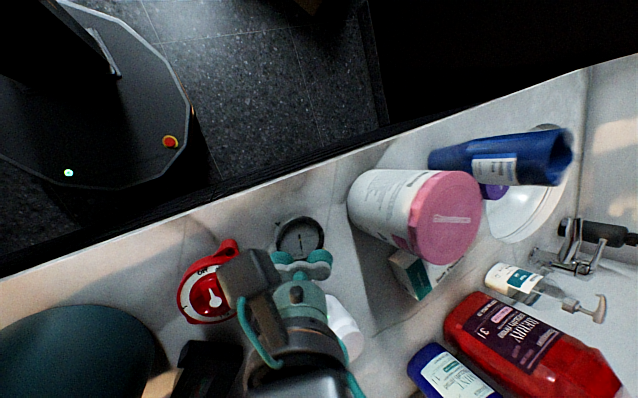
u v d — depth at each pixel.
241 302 0.103
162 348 0.283
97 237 0.467
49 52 0.524
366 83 1.366
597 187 0.694
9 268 0.424
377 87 1.341
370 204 0.299
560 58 0.662
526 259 0.672
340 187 0.349
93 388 0.172
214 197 0.525
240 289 0.109
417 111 1.173
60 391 0.156
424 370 0.480
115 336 0.218
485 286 0.598
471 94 0.913
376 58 1.261
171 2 0.919
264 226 0.309
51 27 0.468
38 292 0.224
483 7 0.772
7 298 0.215
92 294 0.242
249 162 1.165
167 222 0.259
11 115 0.634
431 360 0.492
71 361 0.176
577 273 0.582
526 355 0.410
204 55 0.999
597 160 0.671
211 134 1.068
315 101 1.253
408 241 0.248
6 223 0.840
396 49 1.138
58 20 0.477
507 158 0.288
